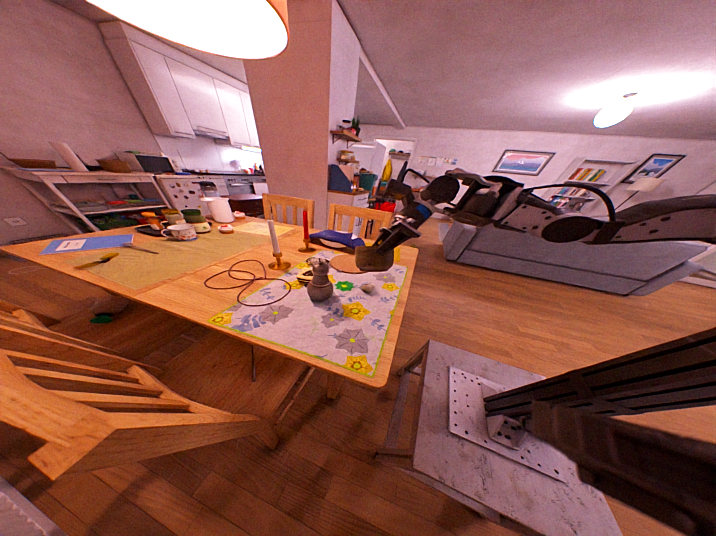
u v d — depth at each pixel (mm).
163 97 2020
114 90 1915
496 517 533
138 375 445
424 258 2490
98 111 1879
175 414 233
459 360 665
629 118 2521
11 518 430
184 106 2198
